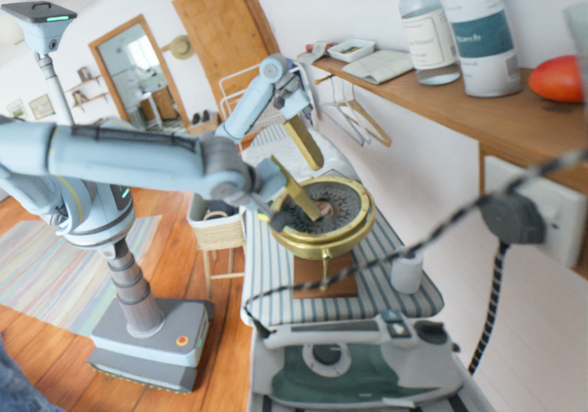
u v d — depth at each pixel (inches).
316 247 8.88
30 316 57.90
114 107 148.80
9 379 6.86
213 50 99.07
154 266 58.37
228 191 10.15
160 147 11.75
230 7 89.78
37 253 94.49
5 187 19.20
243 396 14.32
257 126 58.40
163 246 64.88
